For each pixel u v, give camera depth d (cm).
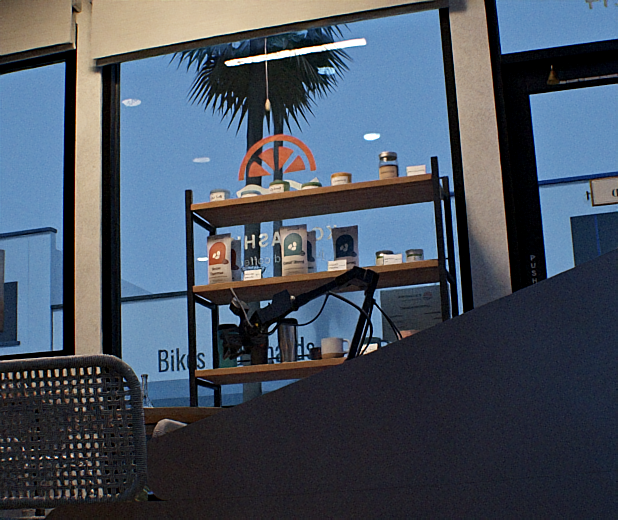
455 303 419.8
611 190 419.2
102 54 485.1
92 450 253.9
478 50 444.1
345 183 420.6
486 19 448.1
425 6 451.3
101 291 471.8
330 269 411.0
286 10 463.9
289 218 446.9
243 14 469.3
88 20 499.3
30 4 502.1
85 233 477.6
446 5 448.9
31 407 256.6
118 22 486.2
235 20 469.8
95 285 471.2
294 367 405.0
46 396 255.9
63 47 496.8
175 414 309.5
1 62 505.2
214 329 444.8
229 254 427.3
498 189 430.7
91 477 254.0
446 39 451.0
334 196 419.9
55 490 255.1
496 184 431.3
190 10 477.0
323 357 409.9
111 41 485.2
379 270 403.3
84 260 475.1
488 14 448.1
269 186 432.6
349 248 424.2
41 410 256.2
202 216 437.7
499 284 423.3
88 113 489.2
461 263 431.1
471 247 429.2
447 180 430.1
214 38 476.4
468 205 432.8
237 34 473.7
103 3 490.5
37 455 256.2
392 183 408.4
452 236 425.2
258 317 324.3
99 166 482.2
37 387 256.3
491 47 445.0
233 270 435.6
